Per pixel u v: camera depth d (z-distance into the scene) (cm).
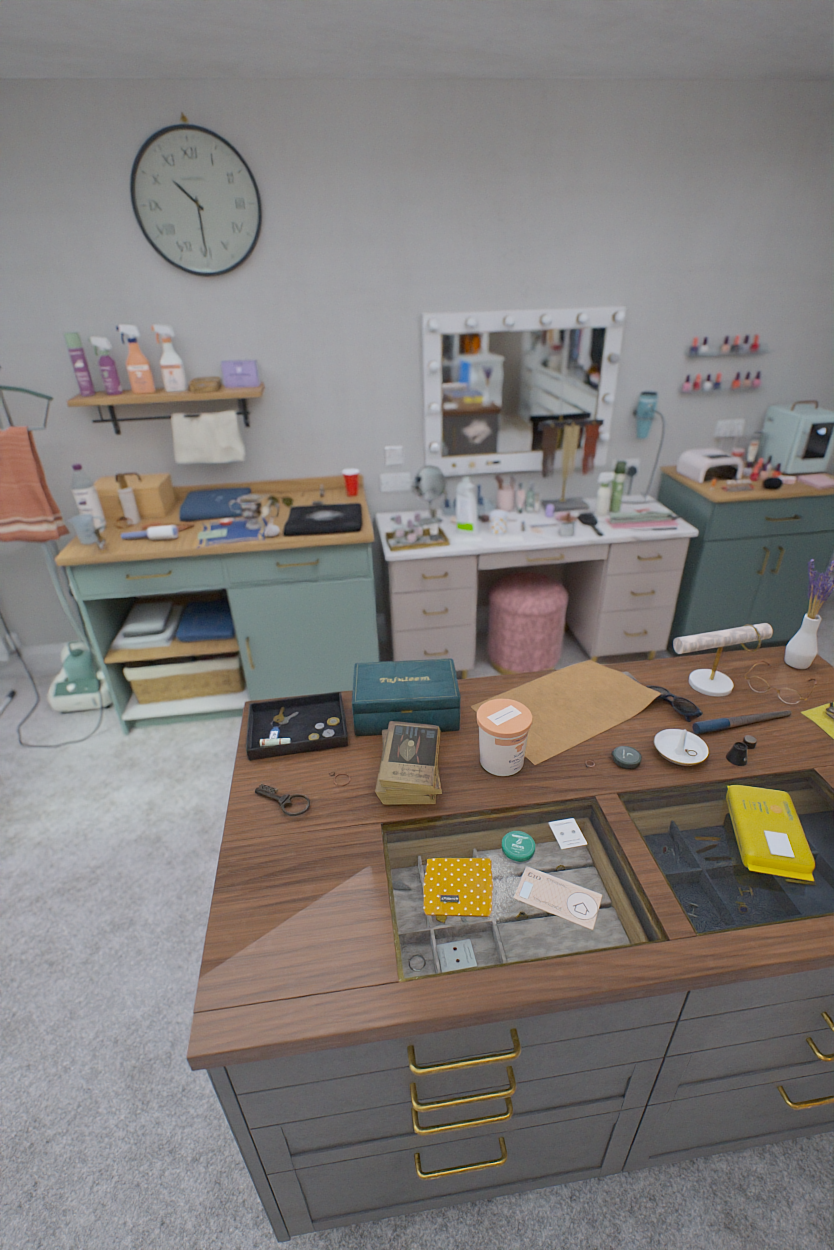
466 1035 93.1
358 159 232.2
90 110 214.8
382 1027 85.9
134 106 215.9
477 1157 118.6
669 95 235.2
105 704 291.8
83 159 221.2
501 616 293.7
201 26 168.9
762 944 94.6
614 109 235.1
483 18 169.4
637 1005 95.7
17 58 189.2
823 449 285.7
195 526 254.0
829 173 255.9
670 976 90.8
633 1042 101.9
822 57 211.8
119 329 239.4
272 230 239.8
